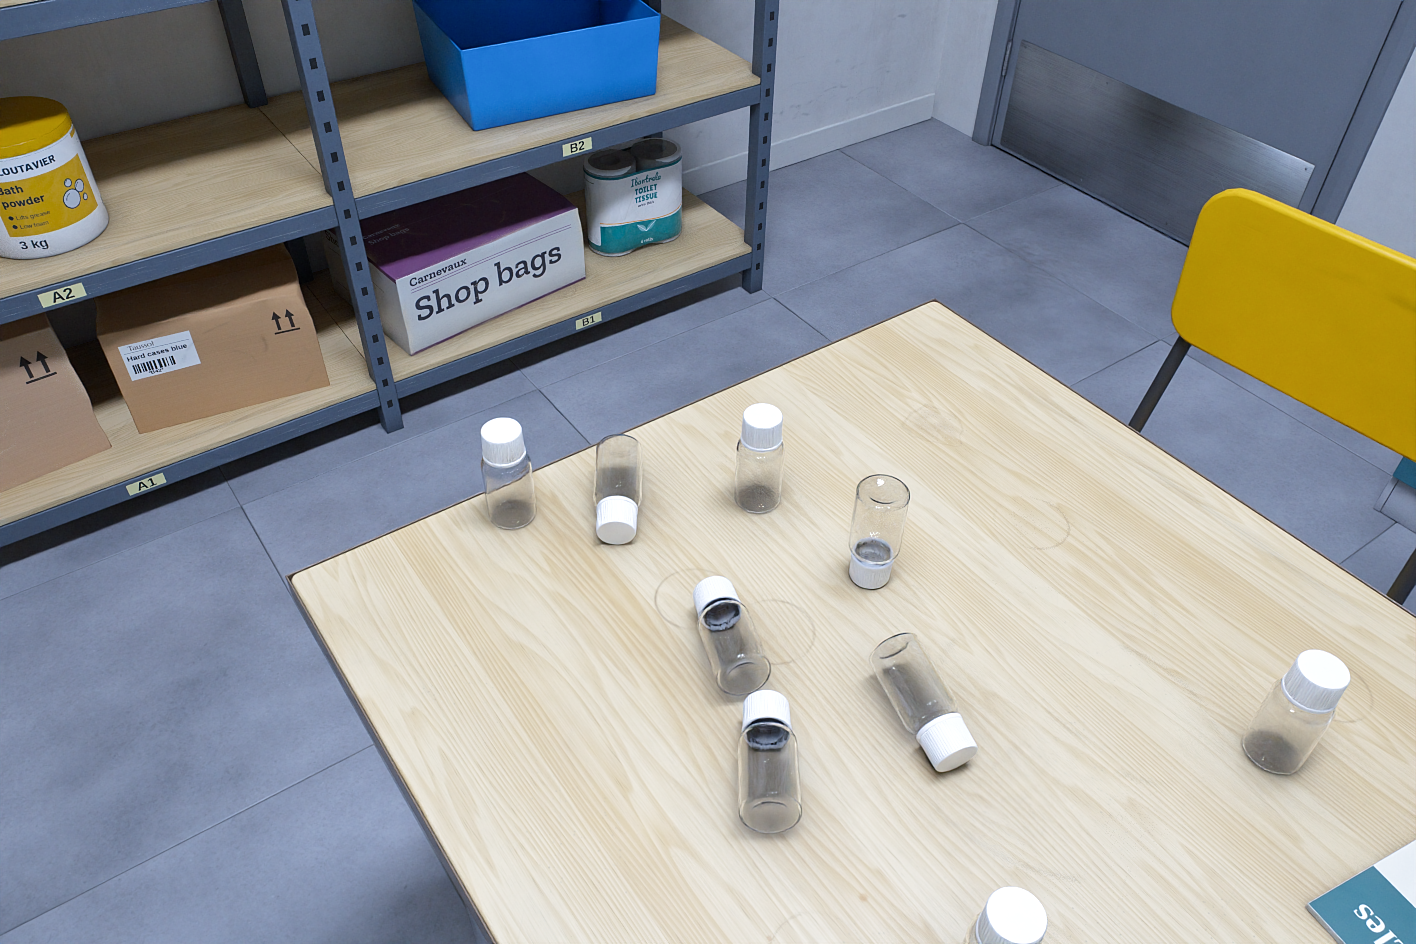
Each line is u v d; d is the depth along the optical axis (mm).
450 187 1893
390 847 1485
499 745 751
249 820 1510
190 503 1967
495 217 2167
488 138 1948
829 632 829
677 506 927
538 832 703
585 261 2363
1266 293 1209
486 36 2141
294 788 1548
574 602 847
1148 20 2531
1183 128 2560
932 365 1080
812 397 1039
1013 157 3021
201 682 1679
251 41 1957
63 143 1581
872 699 784
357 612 836
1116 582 871
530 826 706
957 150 3046
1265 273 1200
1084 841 705
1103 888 682
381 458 2063
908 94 3095
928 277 2561
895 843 702
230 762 1577
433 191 1878
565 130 1976
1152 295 2520
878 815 716
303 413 1981
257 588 1821
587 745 752
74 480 1831
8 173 1541
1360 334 1147
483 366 2159
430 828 704
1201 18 2426
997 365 1082
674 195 2357
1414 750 760
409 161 1879
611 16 2173
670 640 821
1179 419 2189
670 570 873
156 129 1952
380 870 1460
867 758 748
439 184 1877
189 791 1541
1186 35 2469
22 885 1436
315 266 2329
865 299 2488
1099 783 737
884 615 842
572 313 2221
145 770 1565
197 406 1937
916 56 3028
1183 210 2642
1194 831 712
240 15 1923
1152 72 2573
